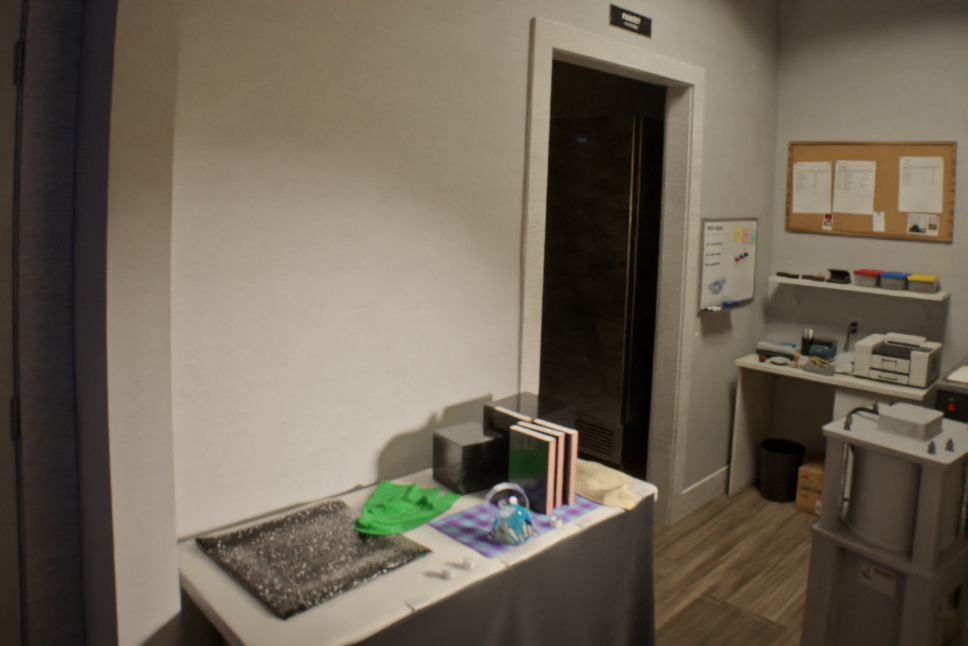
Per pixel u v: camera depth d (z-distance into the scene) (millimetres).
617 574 1852
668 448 3265
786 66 3896
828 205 3718
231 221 1670
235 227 1679
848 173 3645
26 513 1320
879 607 2122
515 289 2424
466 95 2221
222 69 1633
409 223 2079
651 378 3869
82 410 1344
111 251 1200
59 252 1364
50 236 1350
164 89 1260
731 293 3583
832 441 2229
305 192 1820
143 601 1244
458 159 2209
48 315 1350
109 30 1219
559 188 3974
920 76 3403
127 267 1223
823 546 2227
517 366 2447
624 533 1866
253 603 1311
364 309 1972
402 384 2080
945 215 3311
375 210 1987
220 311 1656
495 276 2350
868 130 3584
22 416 1314
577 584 1720
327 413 1890
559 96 5033
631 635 1937
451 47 2166
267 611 1289
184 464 1591
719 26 3402
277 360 1774
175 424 1574
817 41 3772
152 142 1248
